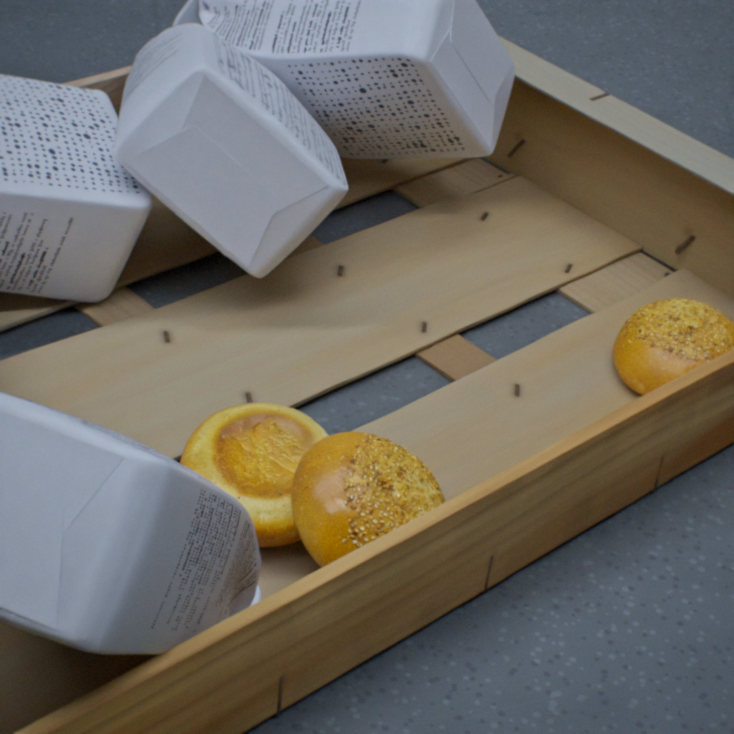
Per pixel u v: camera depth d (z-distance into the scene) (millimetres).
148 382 854
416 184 1059
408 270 970
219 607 663
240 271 959
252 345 891
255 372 872
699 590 787
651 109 1195
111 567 562
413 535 695
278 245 882
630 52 1269
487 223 1025
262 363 879
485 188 1060
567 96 1005
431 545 710
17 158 846
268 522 739
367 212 1030
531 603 766
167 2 1239
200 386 857
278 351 890
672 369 880
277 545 749
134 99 876
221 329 900
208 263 962
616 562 796
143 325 894
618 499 816
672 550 808
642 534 815
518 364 907
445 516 707
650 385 883
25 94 892
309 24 951
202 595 635
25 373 848
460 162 1087
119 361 865
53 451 570
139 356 871
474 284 967
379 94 949
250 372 871
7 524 569
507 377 896
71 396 837
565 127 1040
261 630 650
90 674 690
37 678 685
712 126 1185
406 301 944
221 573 647
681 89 1228
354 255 976
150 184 863
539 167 1066
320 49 940
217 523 627
